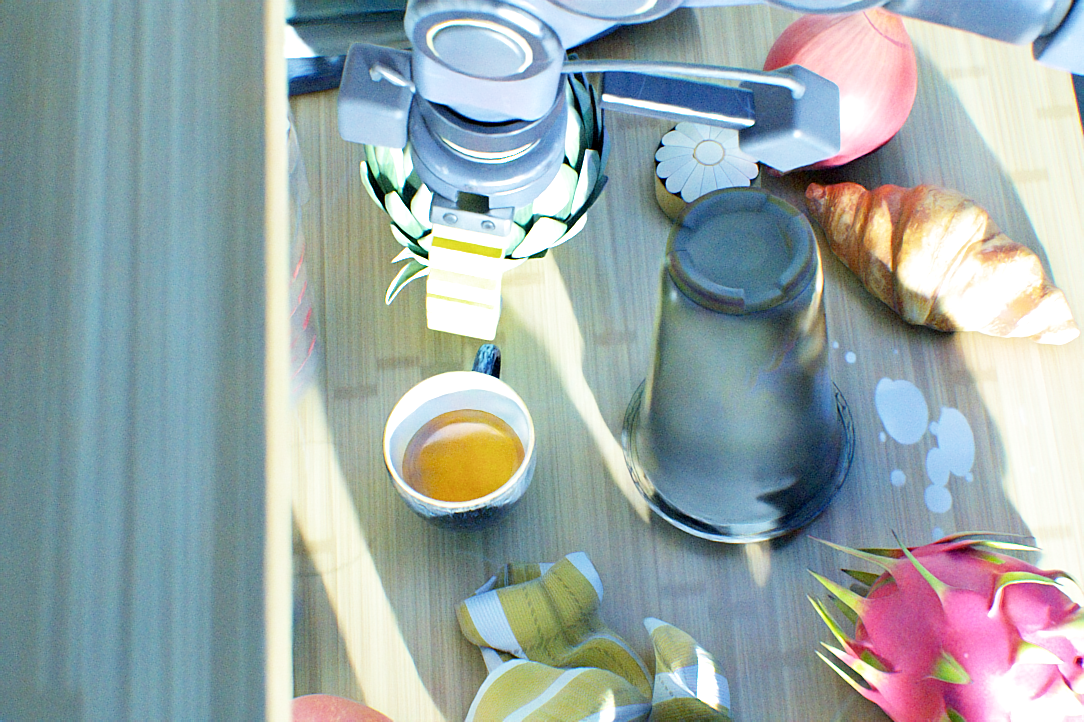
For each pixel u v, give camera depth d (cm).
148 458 39.8
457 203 74.7
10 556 39.0
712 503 101.9
